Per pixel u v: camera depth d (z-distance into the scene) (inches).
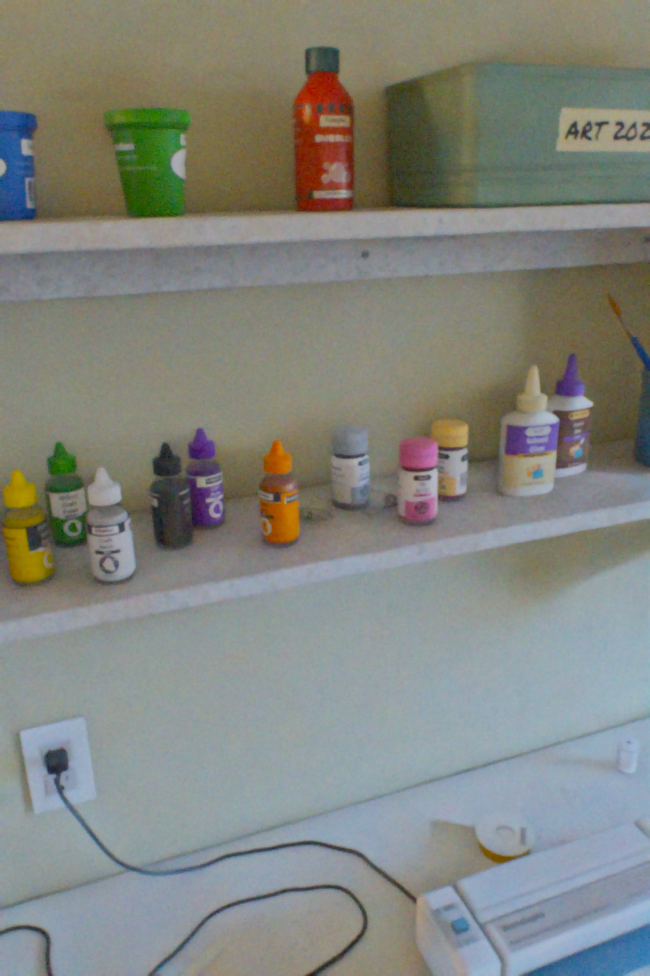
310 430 34.52
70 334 29.74
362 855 38.60
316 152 26.37
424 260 32.87
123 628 34.34
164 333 30.97
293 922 35.35
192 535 29.51
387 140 31.69
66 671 34.03
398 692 41.03
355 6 29.65
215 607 35.62
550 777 43.69
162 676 35.78
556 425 32.73
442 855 38.73
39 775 34.91
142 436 31.95
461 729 43.48
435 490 30.48
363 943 34.29
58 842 36.60
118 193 28.79
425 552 29.34
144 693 35.72
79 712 34.87
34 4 26.08
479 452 38.07
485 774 44.03
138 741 36.41
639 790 42.60
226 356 32.14
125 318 30.27
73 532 29.28
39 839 36.19
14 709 33.73
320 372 33.83
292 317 32.61
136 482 32.47
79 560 28.48
